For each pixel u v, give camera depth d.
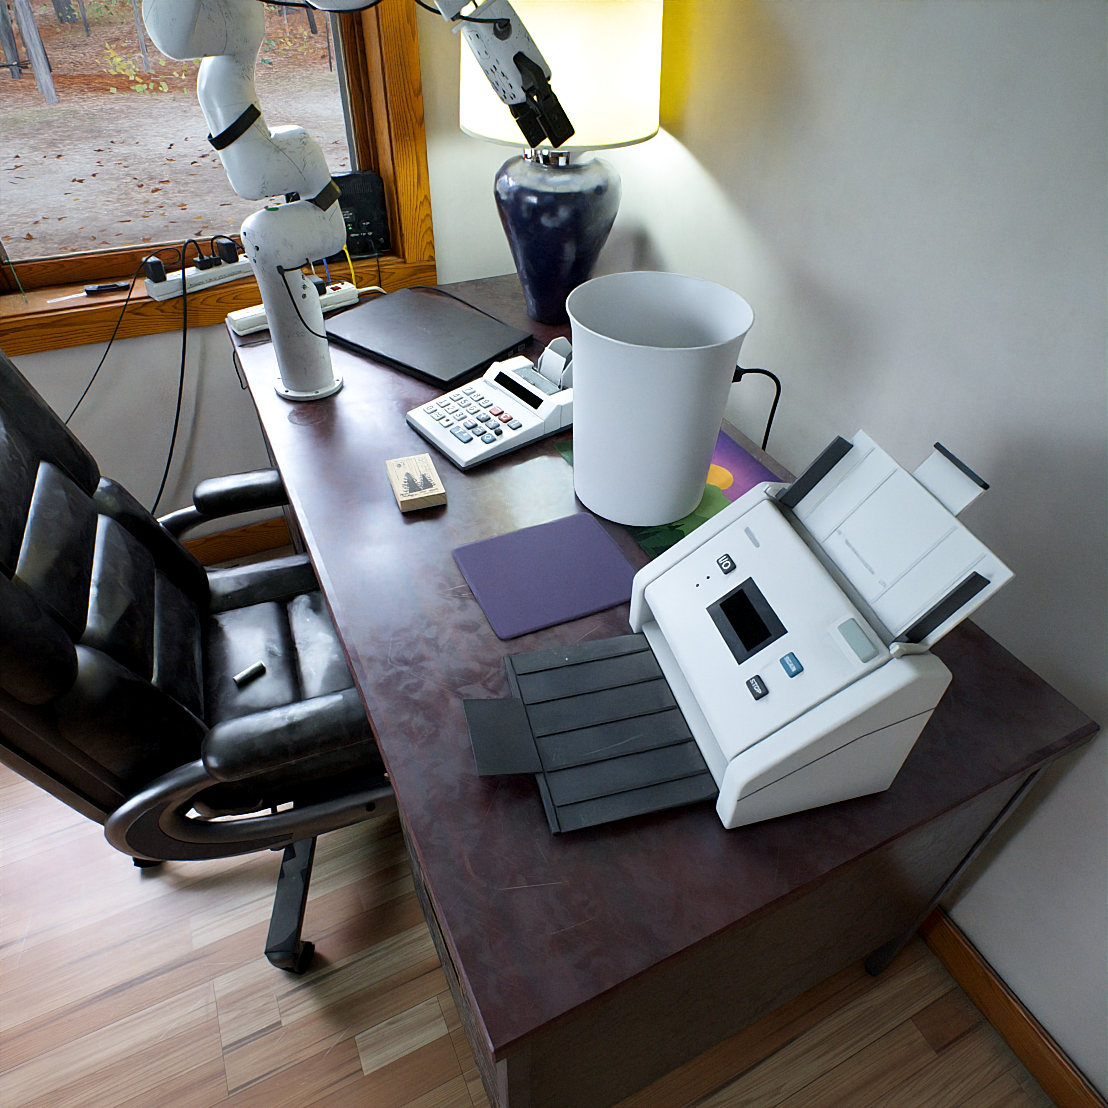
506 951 0.673
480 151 1.800
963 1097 1.235
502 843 0.750
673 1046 0.983
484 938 0.681
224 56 1.108
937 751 0.844
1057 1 0.813
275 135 1.178
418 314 1.623
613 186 1.461
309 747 0.967
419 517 1.135
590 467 1.095
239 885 1.468
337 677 1.244
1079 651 0.994
